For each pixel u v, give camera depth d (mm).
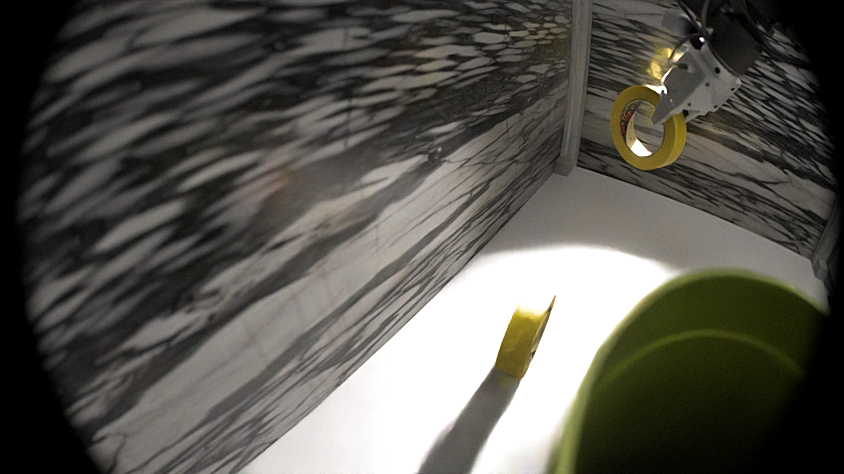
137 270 203
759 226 656
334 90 306
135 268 201
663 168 793
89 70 133
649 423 271
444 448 380
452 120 471
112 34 137
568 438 127
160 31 165
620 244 677
